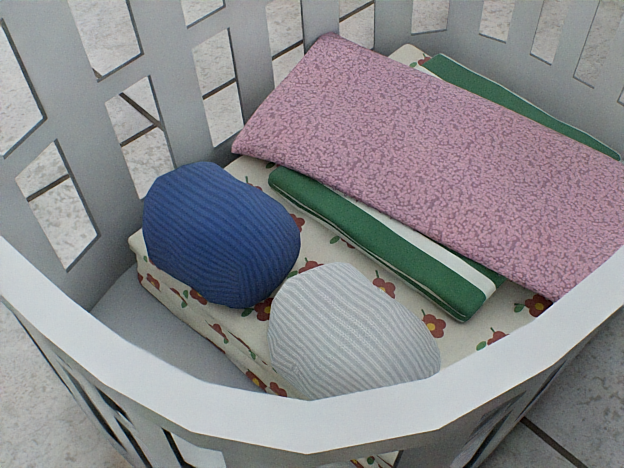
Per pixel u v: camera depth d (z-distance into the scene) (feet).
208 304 1.850
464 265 1.839
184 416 0.889
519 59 2.460
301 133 2.046
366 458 1.706
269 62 2.169
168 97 1.973
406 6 2.408
